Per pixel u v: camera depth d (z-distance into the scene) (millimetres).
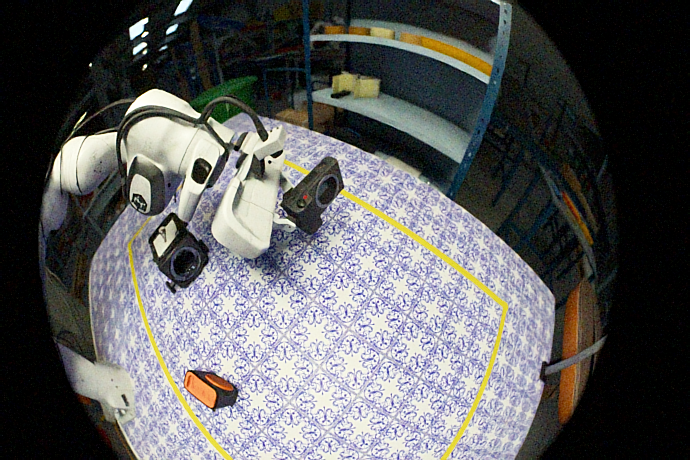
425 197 528
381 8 503
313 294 381
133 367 231
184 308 349
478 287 373
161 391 226
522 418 139
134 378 214
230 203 195
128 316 306
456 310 349
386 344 325
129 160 135
